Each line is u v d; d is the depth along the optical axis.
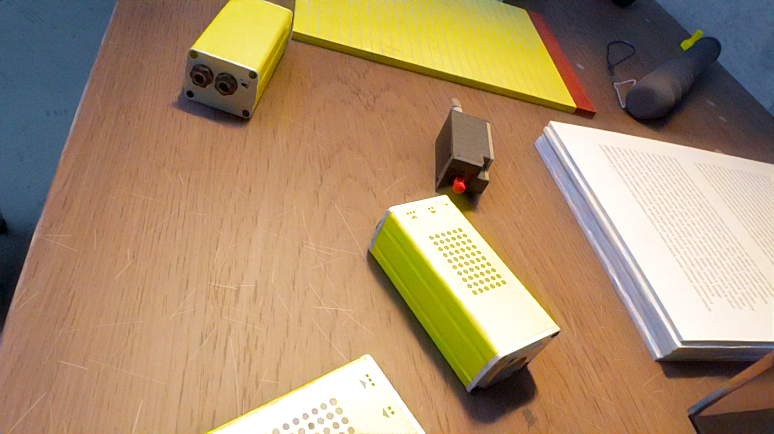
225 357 0.257
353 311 0.296
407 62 0.491
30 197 1.191
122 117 0.346
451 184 0.386
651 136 0.553
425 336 0.299
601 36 0.714
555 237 0.393
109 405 0.228
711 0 0.889
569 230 0.404
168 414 0.232
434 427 0.264
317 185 0.357
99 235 0.282
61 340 0.240
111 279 0.267
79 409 0.223
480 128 0.402
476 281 0.286
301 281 0.300
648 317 0.349
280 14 0.417
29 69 1.467
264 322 0.276
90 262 0.270
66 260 0.267
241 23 0.391
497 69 0.533
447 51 0.528
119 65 0.381
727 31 0.856
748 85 0.814
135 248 0.283
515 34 0.607
